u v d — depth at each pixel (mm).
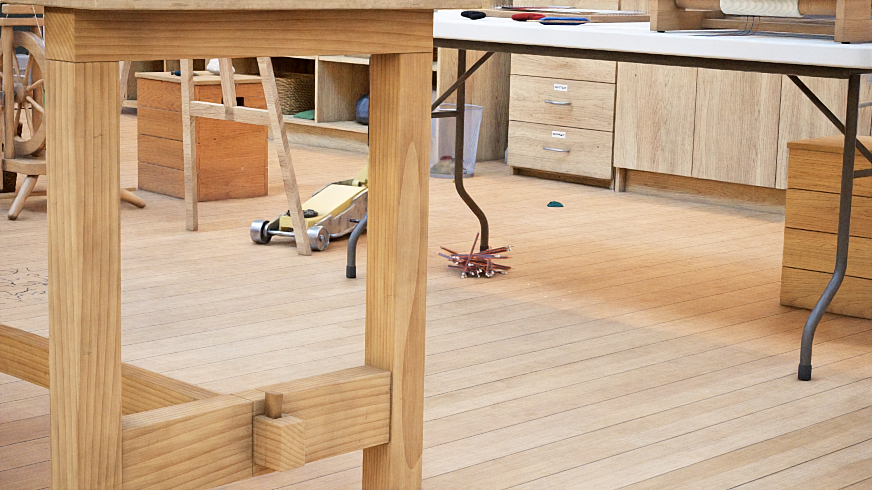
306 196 6235
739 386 3589
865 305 4313
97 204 1871
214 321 4081
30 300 4266
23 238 5171
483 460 3008
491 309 4309
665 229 5689
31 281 4509
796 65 3546
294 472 2908
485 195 6392
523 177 6954
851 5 3459
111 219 1887
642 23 4352
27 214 5636
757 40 3544
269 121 4961
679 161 6333
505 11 4488
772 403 3457
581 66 6674
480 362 3739
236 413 2067
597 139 6655
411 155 2216
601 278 4774
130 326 4002
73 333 1881
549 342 3953
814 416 3366
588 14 4677
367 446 2240
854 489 2901
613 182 6645
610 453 3072
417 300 2263
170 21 1907
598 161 6663
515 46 4100
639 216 5966
